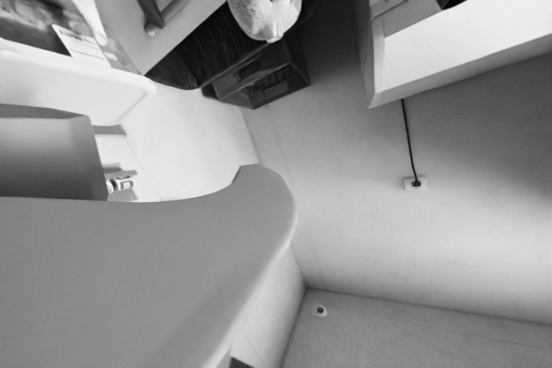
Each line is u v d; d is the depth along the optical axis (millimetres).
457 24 342
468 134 752
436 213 938
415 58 399
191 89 726
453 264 1023
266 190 60
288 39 632
